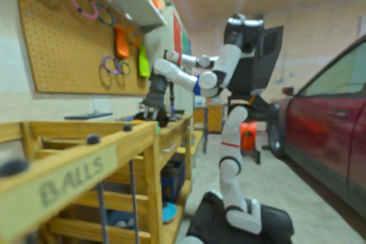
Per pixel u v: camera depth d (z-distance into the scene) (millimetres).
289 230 880
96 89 941
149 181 505
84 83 857
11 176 159
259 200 1549
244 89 830
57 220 668
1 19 553
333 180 1311
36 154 625
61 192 197
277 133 2541
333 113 1231
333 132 1275
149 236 573
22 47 614
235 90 852
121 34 1110
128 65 1182
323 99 1460
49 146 672
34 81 644
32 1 628
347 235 1173
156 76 718
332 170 1303
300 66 3937
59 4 730
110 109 1096
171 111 1114
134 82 1366
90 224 638
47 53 678
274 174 2048
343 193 1229
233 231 1014
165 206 1198
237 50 636
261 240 953
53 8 705
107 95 1065
